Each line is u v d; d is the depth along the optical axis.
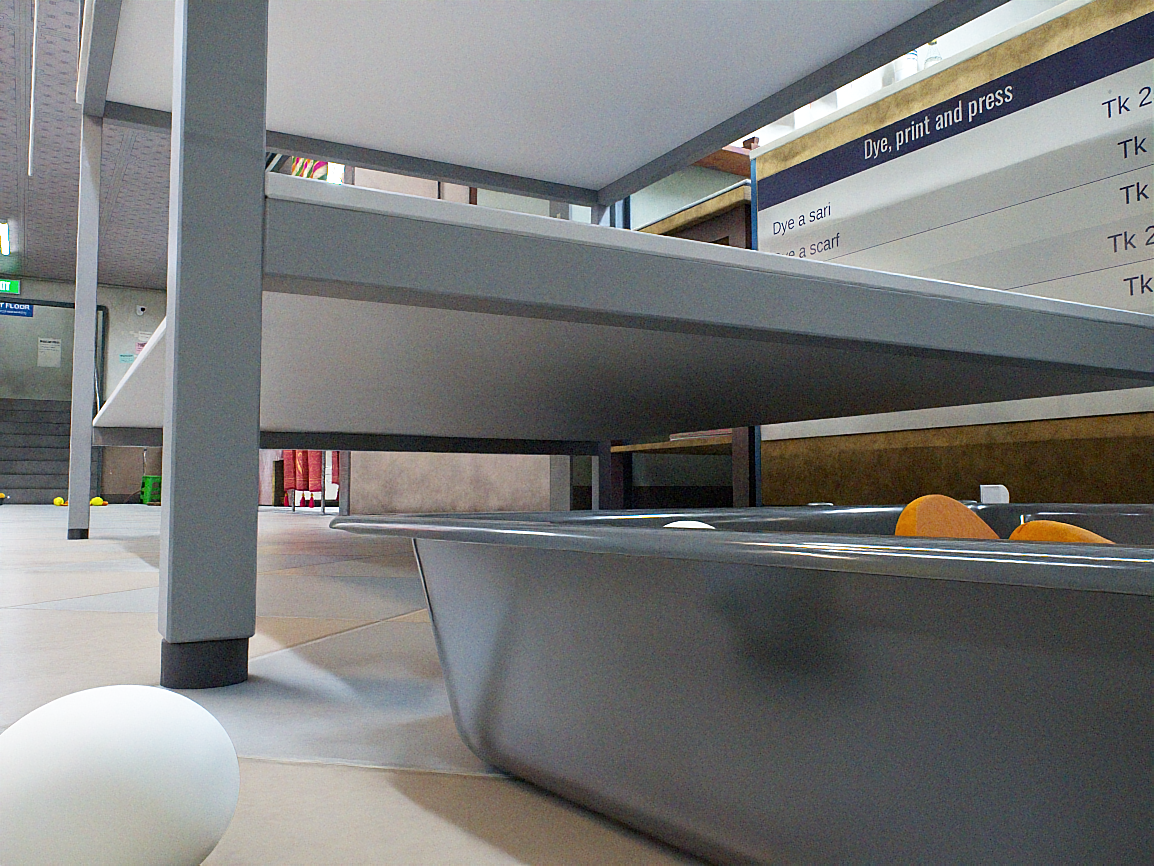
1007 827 0.140
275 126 2.013
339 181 6.486
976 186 1.612
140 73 1.759
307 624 0.604
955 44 3.750
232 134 0.423
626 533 0.177
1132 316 0.766
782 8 1.530
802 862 0.175
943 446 1.663
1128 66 1.394
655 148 2.147
